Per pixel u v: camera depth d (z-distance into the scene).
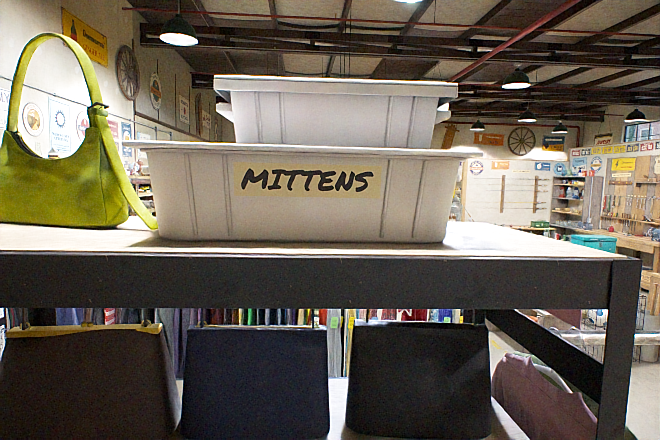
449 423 0.739
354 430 0.754
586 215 8.941
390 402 0.743
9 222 0.718
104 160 0.663
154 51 8.243
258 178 0.558
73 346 0.712
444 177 0.581
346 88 0.578
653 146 7.636
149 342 0.733
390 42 7.793
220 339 0.735
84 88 5.607
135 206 0.665
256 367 0.727
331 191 0.570
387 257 0.502
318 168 0.562
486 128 16.035
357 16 7.282
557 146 16.292
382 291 0.503
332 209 0.576
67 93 5.201
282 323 1.941
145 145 0.525
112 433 0.702
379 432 0.745
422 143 0.615
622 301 0.522
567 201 10.047
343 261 0.496
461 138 16.011
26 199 0.694
